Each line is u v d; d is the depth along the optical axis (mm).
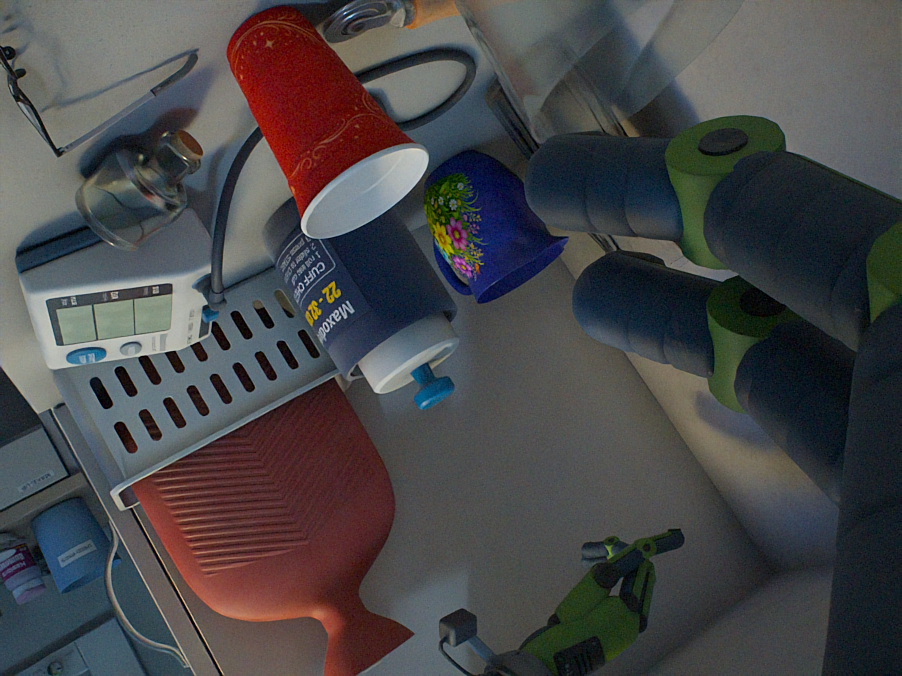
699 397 907
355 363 725
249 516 775
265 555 771
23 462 1655
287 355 834
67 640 1990
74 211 576
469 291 916
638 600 765
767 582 924
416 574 870
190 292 629
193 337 710
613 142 129
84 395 767
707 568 929
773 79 648
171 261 600
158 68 497
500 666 729
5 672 1948
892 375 82
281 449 797
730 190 113
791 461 831
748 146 117
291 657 825
